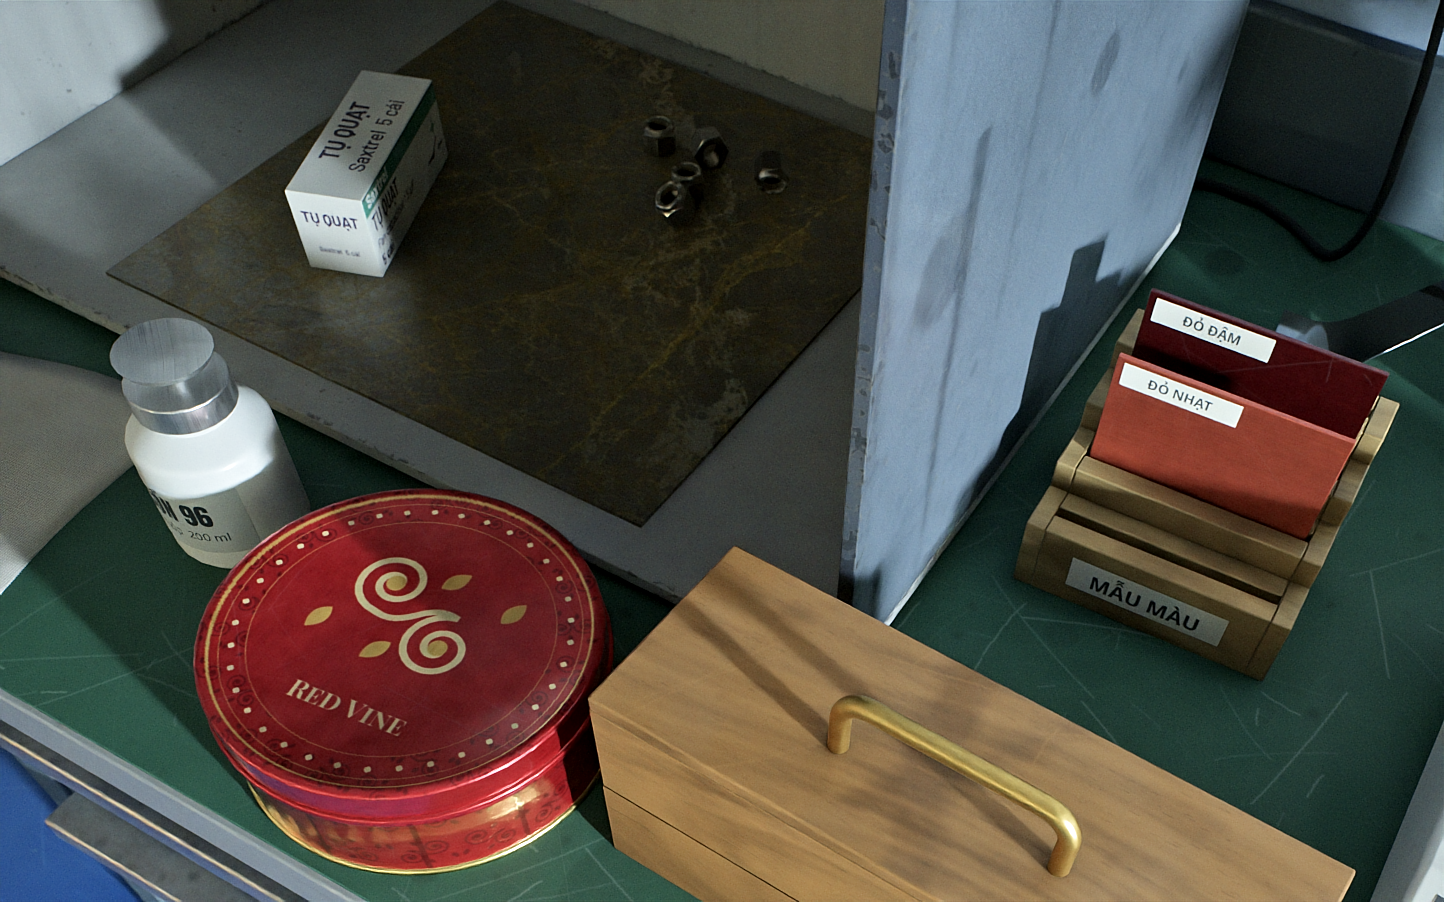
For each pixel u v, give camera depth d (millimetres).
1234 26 650
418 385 653
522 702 507
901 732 412
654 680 456
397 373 657
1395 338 684
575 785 541
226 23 812
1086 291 635
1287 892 424
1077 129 502
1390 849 560
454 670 513
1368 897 547
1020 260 516
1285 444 549
